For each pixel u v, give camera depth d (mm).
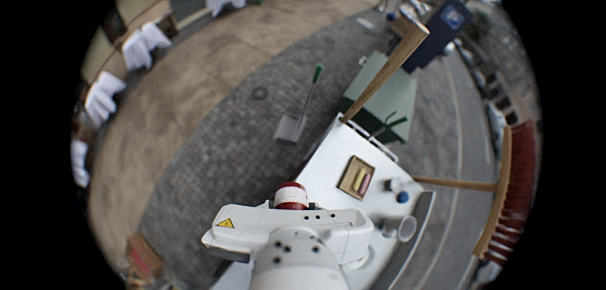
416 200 445
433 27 662
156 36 957
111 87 595
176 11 1444
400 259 316
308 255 79
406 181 464
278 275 59
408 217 332
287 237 121
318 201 389
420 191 462
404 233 326
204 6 1998
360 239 122
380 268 331
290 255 77
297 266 67
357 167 439
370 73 997
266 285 51
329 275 64
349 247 120
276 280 55
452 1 330
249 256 101
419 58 1002
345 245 120
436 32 676
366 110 864
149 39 841
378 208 411
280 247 87
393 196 434
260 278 59
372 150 476
